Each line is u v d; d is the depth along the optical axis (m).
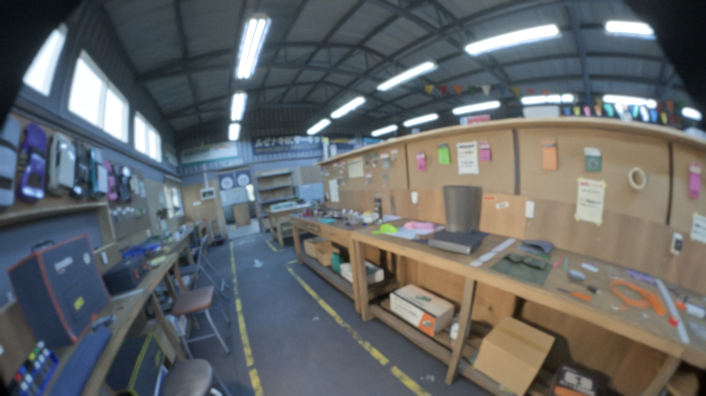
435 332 1.355
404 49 2.991
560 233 0.839
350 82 4.665
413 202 1.752
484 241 1.087
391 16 2.148
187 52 1.638
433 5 1.616
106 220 1.107
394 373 1.201
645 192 0.347
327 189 3.107
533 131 0.804
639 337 0.224
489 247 0.989
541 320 1.009
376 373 1.220
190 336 1.594
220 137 4.884
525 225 1.023
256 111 5.048
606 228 0.591
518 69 2.659
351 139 7.021
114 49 0.627
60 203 0.481
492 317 1.348
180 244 2.361
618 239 0.536
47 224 0.412
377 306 1.785
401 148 1.711
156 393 0.687
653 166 0.267
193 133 4.263
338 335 1.617
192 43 1.495
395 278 2.117
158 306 0.970
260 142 5.511
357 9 1.794
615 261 0.564
